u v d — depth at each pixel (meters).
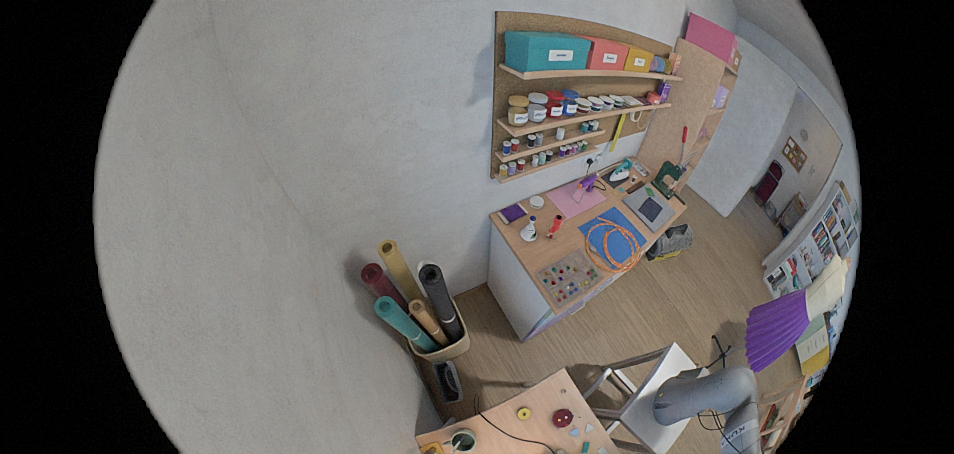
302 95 0.434
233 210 0.295
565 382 0.733
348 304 0.779
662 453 0.381
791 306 0.417
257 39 0.272
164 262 0.094
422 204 0.896
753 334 0.692
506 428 0.625
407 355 1.286
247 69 0.302
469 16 0.486
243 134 0.365
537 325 1.074
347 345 0.596
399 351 1.159
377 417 0.482
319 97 0.463
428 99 0.618
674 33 0.777
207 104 0.214
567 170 1.201
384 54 0.473
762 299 1.281
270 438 0.124
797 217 1.443
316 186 0.622
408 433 0.584
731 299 1.433
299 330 0.389
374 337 0.886
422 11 0.432
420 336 1.006
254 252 0.336
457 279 1.492
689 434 0.712
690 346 1.264
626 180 1.291
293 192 0.589
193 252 0.161
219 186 0.259
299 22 0.309
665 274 1.759
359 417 0.400
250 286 0.285
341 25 0.370
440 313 0.885
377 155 0.665
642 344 1.382
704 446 0.533
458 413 1.172
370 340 0.819
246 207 0.345
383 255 0.666
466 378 1.339
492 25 0.528
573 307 1.281
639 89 0.972
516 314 1.326
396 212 0.860
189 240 0.157
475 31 0.525
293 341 0.345
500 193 1.072
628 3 0.582
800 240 0.821
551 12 0.549
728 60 0.599
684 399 0.437
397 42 0.465
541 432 0.602
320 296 0.579
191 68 0.137
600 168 1.369
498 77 0.645
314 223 0.703
